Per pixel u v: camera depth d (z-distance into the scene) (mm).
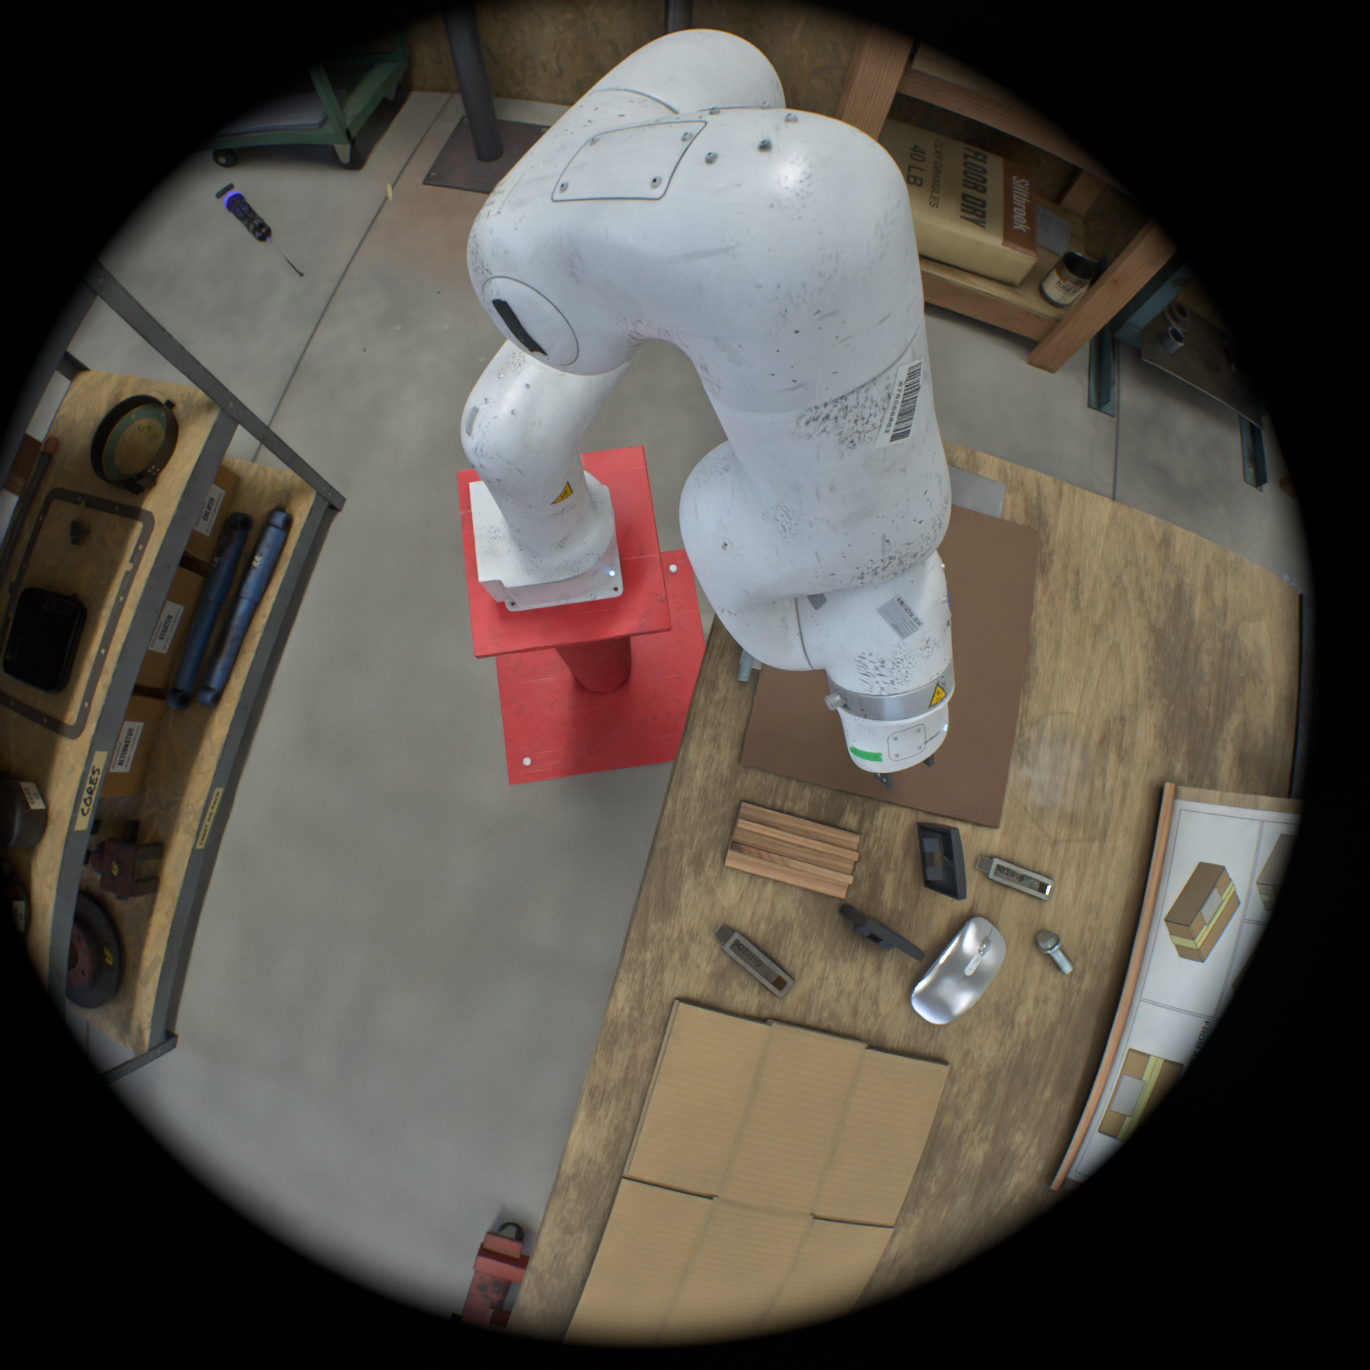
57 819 899
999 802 564
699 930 548
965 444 1562
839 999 538
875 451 197
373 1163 1260
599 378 397
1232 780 572
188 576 1299
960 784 567
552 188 171
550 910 1364
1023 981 540
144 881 1199
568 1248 497
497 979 1338
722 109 149
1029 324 1510
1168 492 1552
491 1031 1318
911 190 1365
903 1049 530
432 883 1371
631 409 1566
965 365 1603
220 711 1311
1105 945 545
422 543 1502
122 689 967
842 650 335
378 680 1446
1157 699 586
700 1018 528
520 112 1749
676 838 561
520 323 208
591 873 1378
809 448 195
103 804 1271
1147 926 528
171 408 1019
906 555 249
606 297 184
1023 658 587
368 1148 1266
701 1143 509
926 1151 513
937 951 545
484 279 202
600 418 1561
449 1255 1222
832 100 1510
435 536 1506
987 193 1372
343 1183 1248
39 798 880
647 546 649
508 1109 1289
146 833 1263
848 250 139
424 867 1377
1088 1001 536
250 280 1638
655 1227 495
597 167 160
